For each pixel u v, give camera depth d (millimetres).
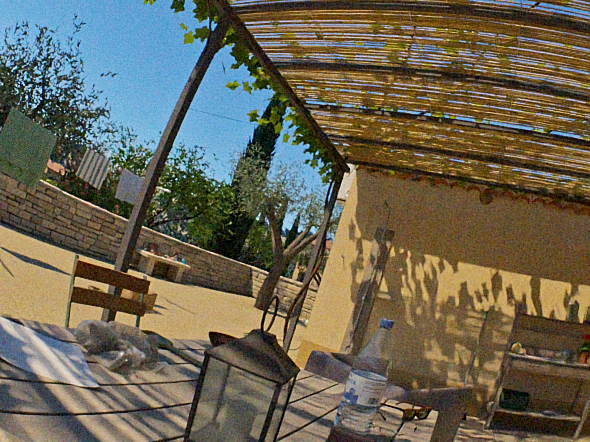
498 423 3486
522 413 3146
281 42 2722
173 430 531
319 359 1961
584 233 4047
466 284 4299
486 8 1774
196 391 505
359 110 3241
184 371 887
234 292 11588
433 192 4811
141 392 631
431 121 3039
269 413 489
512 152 3228
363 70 2619
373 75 2749
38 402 366
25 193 4994
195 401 499
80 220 6249
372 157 4302
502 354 3871
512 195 4393
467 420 3511
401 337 4291
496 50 2084
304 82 3118
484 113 2784
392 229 4797
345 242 4908
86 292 1210
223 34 2252
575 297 3827
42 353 529
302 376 1292
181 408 645
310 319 4672
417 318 4322
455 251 4476
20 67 6103
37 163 3956
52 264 4076
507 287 4139
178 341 1160
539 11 1671
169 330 3912
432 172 4187
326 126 3848
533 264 4135
